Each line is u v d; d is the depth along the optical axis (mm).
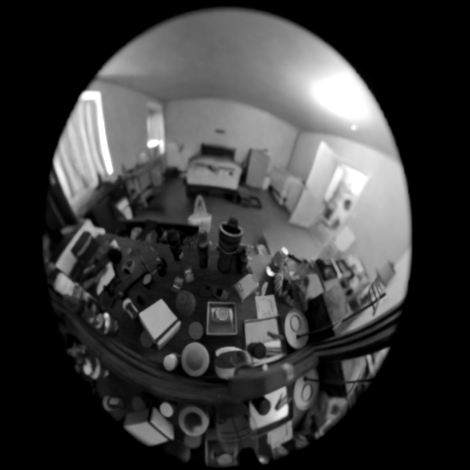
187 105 2239
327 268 554
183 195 2570
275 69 622
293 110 1536
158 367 157
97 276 250
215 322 289
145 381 93
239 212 2435
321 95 592
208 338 275
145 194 2289
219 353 186
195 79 1161
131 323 224
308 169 2517
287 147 3147
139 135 1605
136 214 1812
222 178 2265
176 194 2565
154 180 2709
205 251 367
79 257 193
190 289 371
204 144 3196
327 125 1169
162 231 610
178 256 420
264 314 349
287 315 334
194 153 3369
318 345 208
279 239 2064
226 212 2338
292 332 296
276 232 2204
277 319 334
